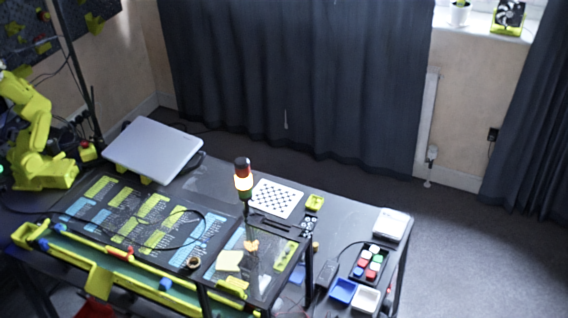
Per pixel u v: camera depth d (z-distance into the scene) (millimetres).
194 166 2090
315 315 1592
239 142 3452
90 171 2143
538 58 2272
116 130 3466
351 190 3068
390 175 3094
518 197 2830
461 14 2457
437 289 2526
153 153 2115
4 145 2068
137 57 3497
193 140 2134
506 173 2746
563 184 2656
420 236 2782
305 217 1897
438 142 2937
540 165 2669
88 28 3028
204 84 3308
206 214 1927
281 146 3403
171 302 1576
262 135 3396
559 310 2414
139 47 3491
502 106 2638
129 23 3348
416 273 2602
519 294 2487
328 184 3114
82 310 1694
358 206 1933
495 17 2420
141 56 3531
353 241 1807
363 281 1655
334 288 1660
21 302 2480
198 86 3365
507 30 2402
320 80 2865
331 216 1900
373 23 2538
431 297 2494
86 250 1729
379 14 2487
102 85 3267
